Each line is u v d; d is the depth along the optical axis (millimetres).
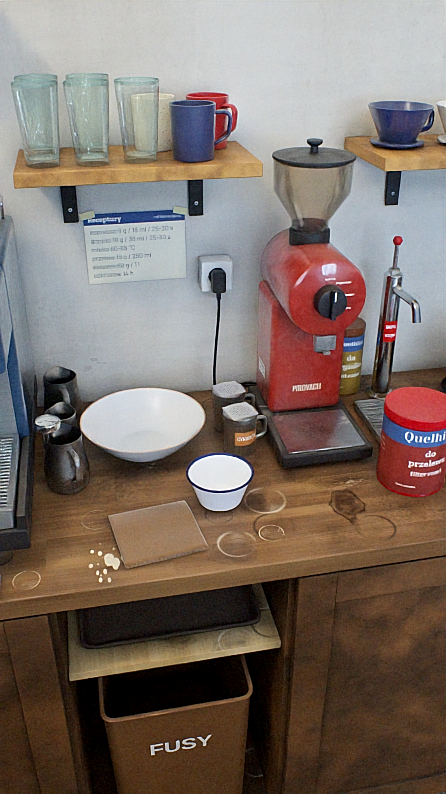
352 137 1498
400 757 1589
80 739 1446
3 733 1296
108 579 1177
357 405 1635
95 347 1628
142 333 1635
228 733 1503
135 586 1174
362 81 1462
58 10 1294
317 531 1283
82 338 1611
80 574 1188
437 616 1379
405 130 1357
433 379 1783
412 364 1824
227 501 1307
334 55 1427
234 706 1460
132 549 1231
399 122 1344
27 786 1382
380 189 1582
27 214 1457
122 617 1423
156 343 1654
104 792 1688
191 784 1572
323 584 1262
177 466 1458
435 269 1706
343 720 1480
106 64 1353
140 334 1635
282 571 1224
